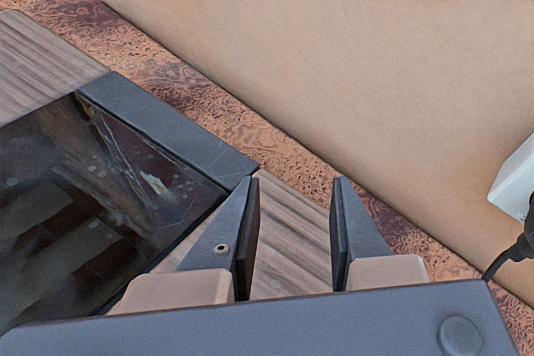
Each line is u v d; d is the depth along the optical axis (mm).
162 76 380
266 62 338
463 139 273
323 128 359
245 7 304
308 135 382
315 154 399
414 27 233
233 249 76
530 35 198
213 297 62
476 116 253
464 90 244
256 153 362
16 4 376
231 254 75
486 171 282
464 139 272
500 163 269
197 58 397
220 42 355
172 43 404
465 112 256
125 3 401
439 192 329
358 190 374
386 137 318
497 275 367
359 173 378
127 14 415
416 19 228
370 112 308
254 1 294
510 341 51
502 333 52
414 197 355
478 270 367
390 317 51
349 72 290
